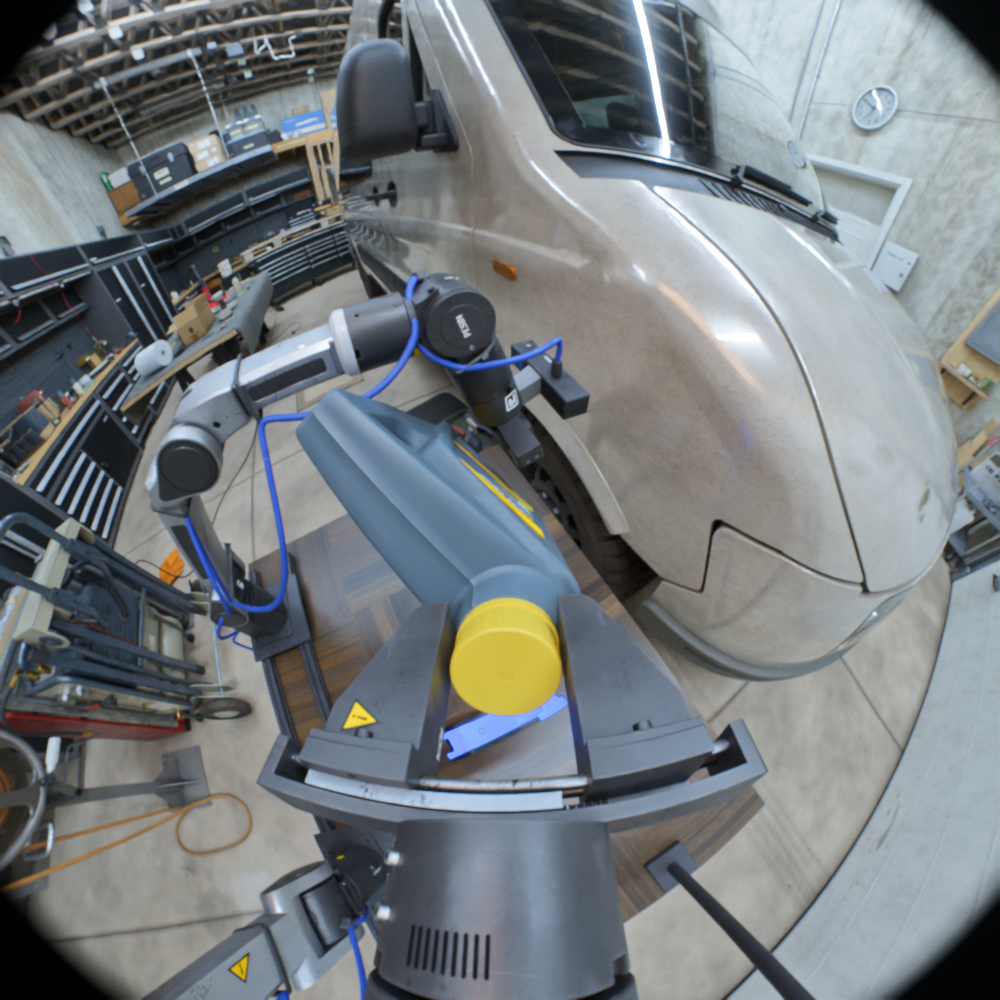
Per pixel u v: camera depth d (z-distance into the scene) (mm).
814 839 487
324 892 139
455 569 167
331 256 4145
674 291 312
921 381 298
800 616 375
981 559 756
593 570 528
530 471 1226
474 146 438
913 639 839
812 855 450
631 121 1051
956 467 334
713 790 50
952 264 777
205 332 1680
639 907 191
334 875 173
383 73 278
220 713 833
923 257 942
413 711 89
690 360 329
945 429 302
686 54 555
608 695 89
